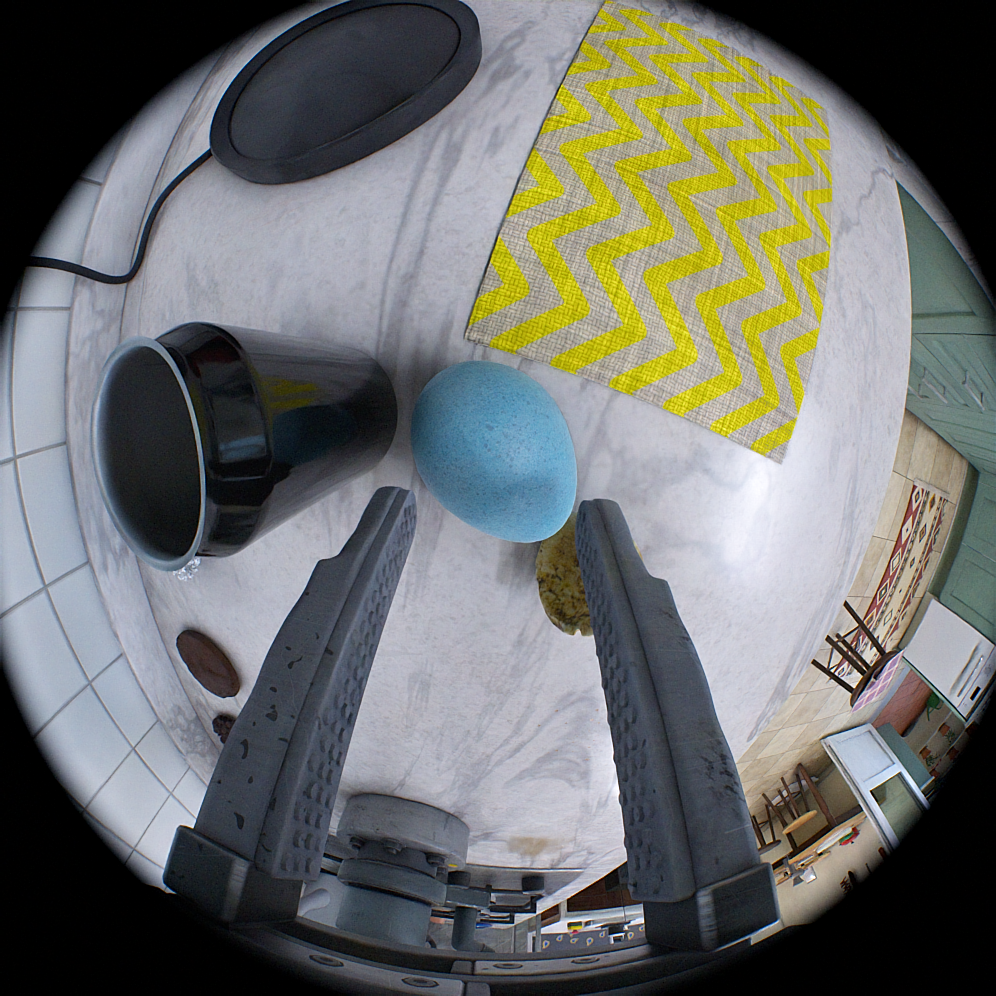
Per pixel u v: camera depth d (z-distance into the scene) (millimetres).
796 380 148
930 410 644
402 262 145
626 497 173
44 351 87
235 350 62
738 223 126
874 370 140
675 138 113
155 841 131
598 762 236
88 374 131
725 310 141
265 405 67
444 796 263
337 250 142
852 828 996
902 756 1166
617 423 163
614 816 272
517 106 114
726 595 187
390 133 114
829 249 121
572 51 96
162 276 141
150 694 202
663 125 111
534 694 212
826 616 191
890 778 927
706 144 112
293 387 79
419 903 179
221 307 150
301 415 81
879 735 1381
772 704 218
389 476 175
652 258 137
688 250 134
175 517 85
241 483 65
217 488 60
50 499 115
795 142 98
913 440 945
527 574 187
